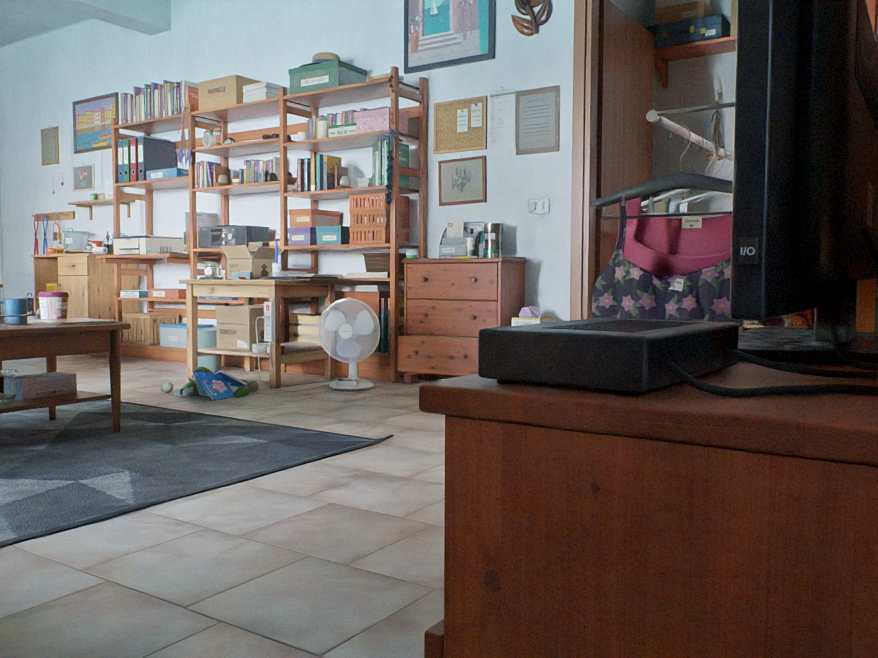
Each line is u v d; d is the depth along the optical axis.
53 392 2.974
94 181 6.590
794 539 0.456
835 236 0.627
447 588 0.594
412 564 1.656
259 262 4.715
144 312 6.101
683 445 0.490
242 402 3.801
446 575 0.594
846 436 0.435
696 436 0.481
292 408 3.631
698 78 5.102
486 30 4.427
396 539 1.814
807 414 0.466
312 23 5.175
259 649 1.274
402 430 3.118
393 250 4.472
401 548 1.754
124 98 5.839
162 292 5.668
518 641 0.562
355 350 4.204
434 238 4.716
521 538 0.557
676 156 5.204
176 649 1.273
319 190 4.788
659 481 0.499
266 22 5.406
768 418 0.459
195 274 5.462
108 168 6.479
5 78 7.293
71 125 6.742
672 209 1.976
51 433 3.004
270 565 1.647
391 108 4.435
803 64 0.634
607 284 1.716
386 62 4.854
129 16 5.667
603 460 0.520
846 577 0.442
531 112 4.310
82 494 2.163
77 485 2.255
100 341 2.962
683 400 0.519
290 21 5.282
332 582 1.556
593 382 0.543
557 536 0.541
